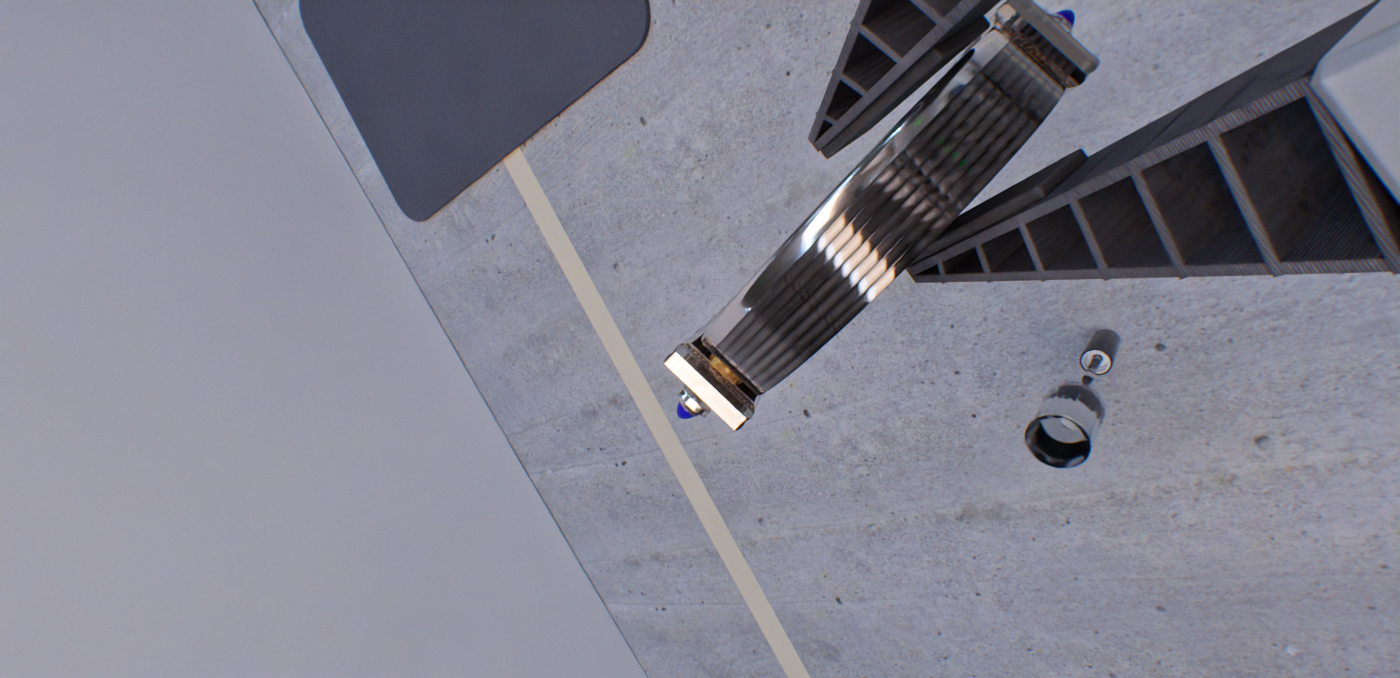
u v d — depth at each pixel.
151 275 0.512
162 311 0.510
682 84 0.408
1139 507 0.350
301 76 0.628
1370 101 0.063
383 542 0.559
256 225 0.569
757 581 0.532
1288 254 0.079
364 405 0.581
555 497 0.647
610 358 0.532
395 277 0.633
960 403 0.384
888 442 0.420
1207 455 0.324
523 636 0.608
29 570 0.428
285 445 0.535
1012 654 0.426
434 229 0.599
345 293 0.599
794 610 0.521
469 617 0.584
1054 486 0.371
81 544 0.445
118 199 0.514
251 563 0.498
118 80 0.538
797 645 0.534
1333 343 0.283
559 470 0.627
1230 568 0.337
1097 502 0.361
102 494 0.459
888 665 0.488
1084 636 0.394
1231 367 0.305
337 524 0.541
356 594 0.535
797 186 0.391
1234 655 0.351
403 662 0.541
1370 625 0.314
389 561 0.557
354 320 0.597
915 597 0.452
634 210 0.465
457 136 0.531
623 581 0.635
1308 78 0.067
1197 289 0.302
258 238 0.567
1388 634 0.311
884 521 0.443
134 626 0.449
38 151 0.493
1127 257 0.096
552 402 0.595
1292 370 0.294
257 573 0.499
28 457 0.442
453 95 0.517
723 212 0.426
